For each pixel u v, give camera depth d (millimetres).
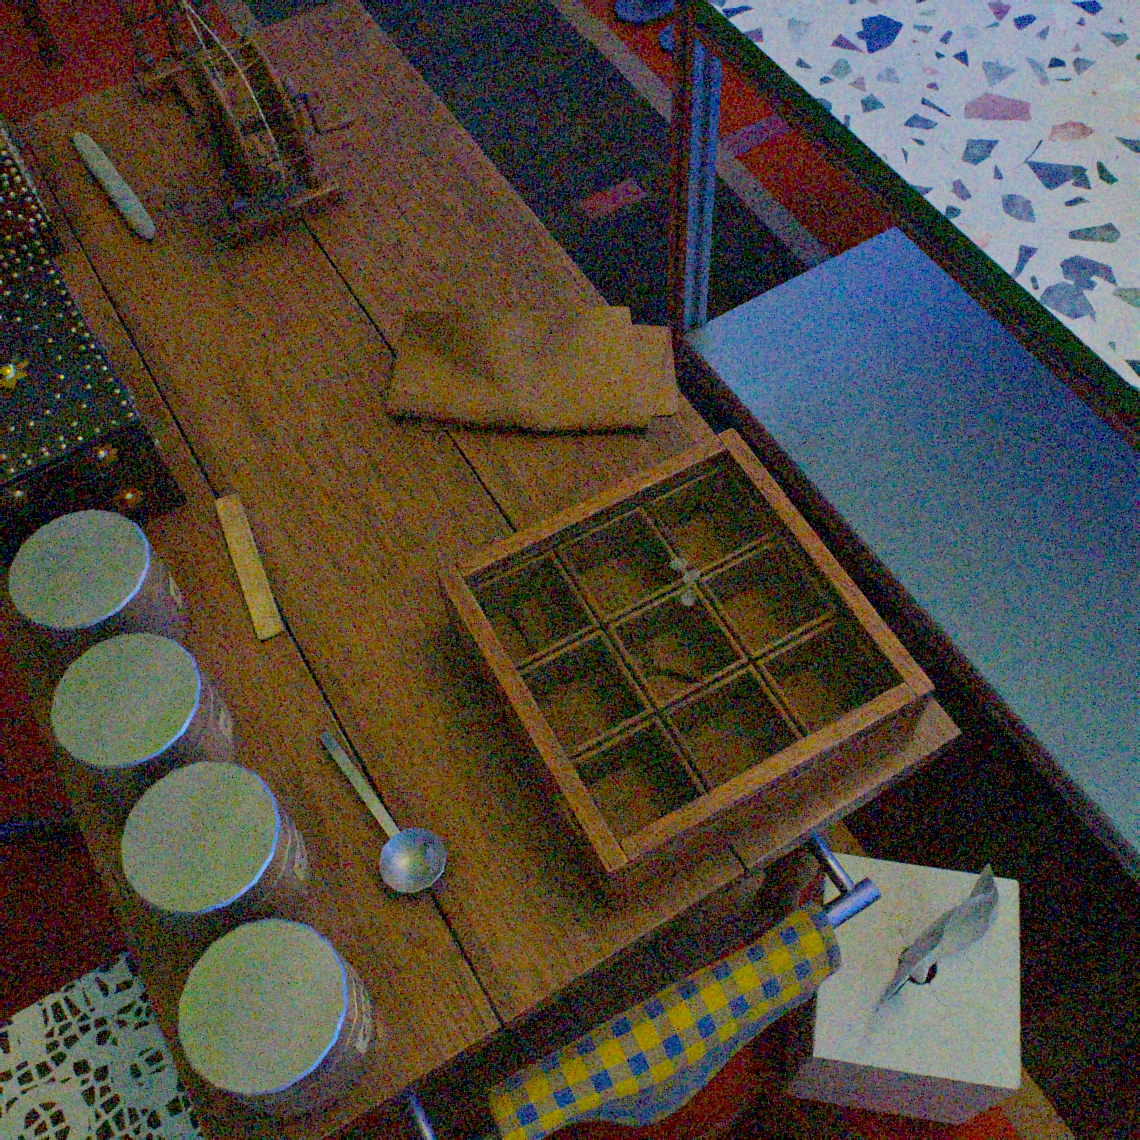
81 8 2388
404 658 815
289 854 694
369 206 1033
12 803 1558
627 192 2094
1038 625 1396
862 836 1511
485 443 904
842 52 1134
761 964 779
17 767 1583
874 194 1112
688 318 1610
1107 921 1452
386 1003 703
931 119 1085
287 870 692
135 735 703
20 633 832
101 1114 796
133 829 674
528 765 775
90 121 1096
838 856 1242
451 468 894
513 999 703
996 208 1027
